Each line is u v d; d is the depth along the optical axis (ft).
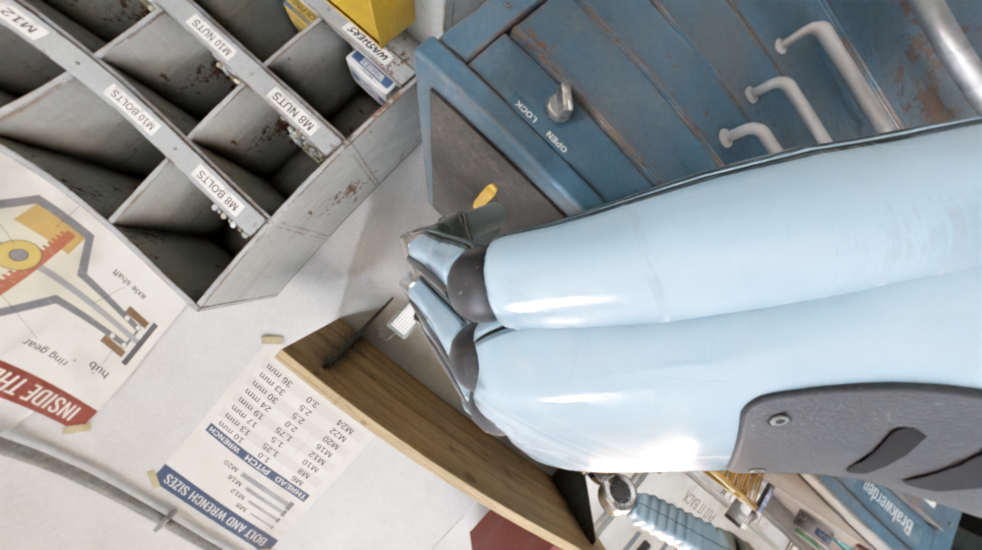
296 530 2.239
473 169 0.978
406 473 2.452
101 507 1.935
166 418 2.045
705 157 0.815
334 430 2.332
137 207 1.285
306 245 1.940
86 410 1.917
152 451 2.013
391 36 1.352
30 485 1.861
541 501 2.034
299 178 2.141
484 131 0.733
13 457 1.775
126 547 1.964
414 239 0.284
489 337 0.175
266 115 1.629
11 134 1.185
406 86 1.535
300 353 1.498
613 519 2.801
